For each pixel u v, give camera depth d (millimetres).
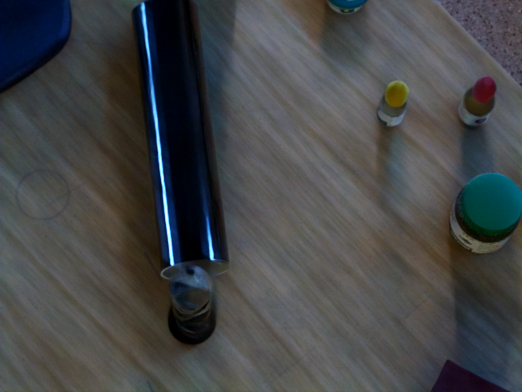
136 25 1622
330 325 1593
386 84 1678
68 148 1637
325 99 1669
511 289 1615
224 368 1574
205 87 1607
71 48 1672
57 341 1574
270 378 1573
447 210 1638
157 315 1587
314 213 1629
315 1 1704
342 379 1577
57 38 1650
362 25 1698
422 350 1590
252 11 1696
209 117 1598
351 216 1630
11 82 1637
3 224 1608
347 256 1617
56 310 1583
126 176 1631
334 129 1659
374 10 1704
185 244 1533
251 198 1631
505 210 1552
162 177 1562
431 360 1588
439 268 1618
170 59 1592
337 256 1616
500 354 1593
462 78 1685
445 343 1594
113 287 1594
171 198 1551
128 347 1575
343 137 1657
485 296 1611
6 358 1566
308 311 1597
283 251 1615
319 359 1582
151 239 1611
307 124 1659
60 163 1632
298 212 1629
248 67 1676
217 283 1601
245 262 1609
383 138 1659
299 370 1577
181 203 1546
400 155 1654
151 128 1583
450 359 1589
